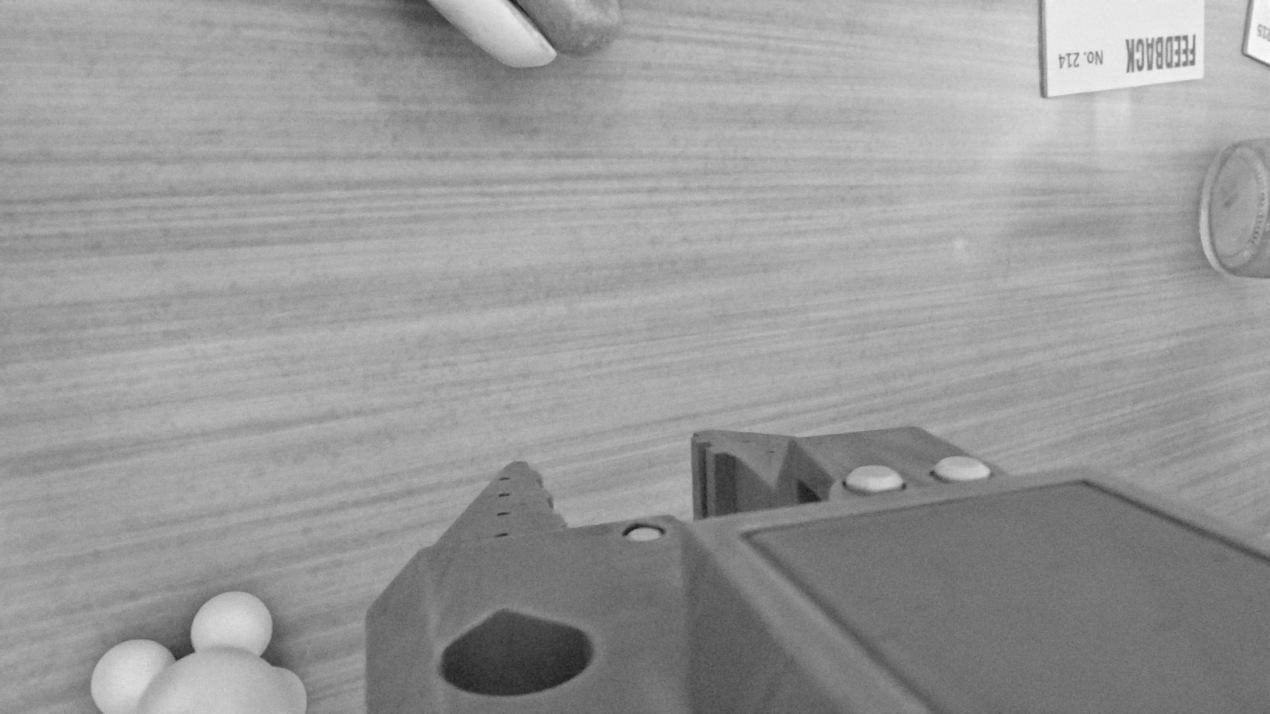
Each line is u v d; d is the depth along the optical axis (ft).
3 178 0.636
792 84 0.996
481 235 0.831
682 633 0.245
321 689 0.807
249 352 0.739
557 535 0.315
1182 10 1.363
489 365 0.852
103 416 0.689
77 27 0.648
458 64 0.799
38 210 0.650
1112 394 1.407
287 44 0.724
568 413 0.903
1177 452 1.537
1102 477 0.206
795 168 1.014
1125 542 0.170
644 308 0.934
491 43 0.716
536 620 0.259
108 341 0.685
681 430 0.979
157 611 0.727
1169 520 0.183
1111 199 1.339
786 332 1.038
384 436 0.808
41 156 0.647
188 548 0.734
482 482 0.864
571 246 0.881
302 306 0.757
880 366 1.126
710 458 0.505
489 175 0.827
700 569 0.180
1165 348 1.472
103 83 0.661
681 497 0.991
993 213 1.201
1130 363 1.423
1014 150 1.208
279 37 0.720
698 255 0.960
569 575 0.283
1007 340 1.252
